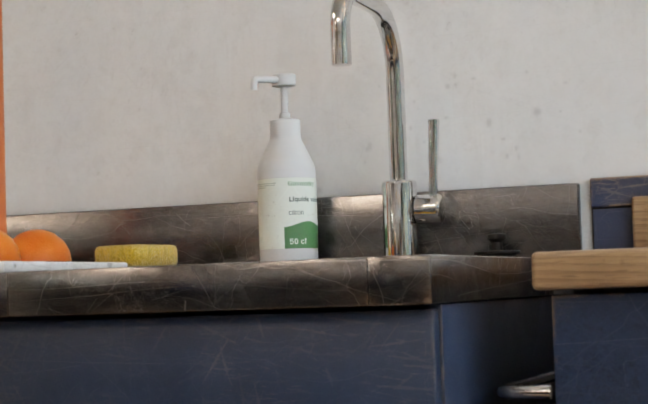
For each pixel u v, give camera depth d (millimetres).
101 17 2066
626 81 1809
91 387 1346
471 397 1325
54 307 1337
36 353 1367
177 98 2019
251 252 1952
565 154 1831
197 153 2005
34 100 2097
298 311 1374
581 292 1329
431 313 1238
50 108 2087
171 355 1319
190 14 2018
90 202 2058
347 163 1930
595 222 1811
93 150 2060
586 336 1273
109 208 2048
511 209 1833
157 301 1302
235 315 1301
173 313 1418
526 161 1848
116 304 1316
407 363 1243
